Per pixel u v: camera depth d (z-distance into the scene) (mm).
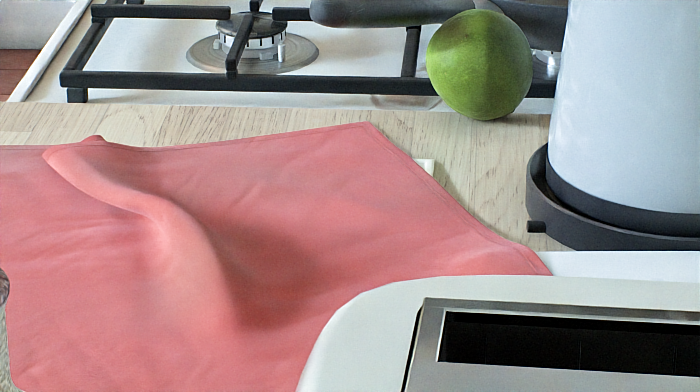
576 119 1014
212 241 974
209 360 902
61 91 1322
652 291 560
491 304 551
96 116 1216
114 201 1042
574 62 1012
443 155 1150
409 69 1291
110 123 1204
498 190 1100
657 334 543
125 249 1018
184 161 1135
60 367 896
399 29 1446
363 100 1302
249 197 1084
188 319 936
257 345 914
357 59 1382
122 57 1389
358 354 525
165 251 1006
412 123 1201
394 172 1117
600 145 1000
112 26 1457
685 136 975
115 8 1385
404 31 1441
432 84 1192
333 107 1289
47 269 997
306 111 1222
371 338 533
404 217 1055
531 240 1035
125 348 914
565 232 1020
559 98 1035
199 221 994
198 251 969
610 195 1004
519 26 1269
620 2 972
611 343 546
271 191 1091
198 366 896
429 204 1073
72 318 944
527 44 1186
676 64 964
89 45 1346
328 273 990
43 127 1198
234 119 1209
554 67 1350
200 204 1075
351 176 1112
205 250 967
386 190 1093
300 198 1081
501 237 1027
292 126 1197
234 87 1282
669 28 960
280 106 1292
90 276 988
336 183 1103
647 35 966
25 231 1042
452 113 1217
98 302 960
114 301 961
